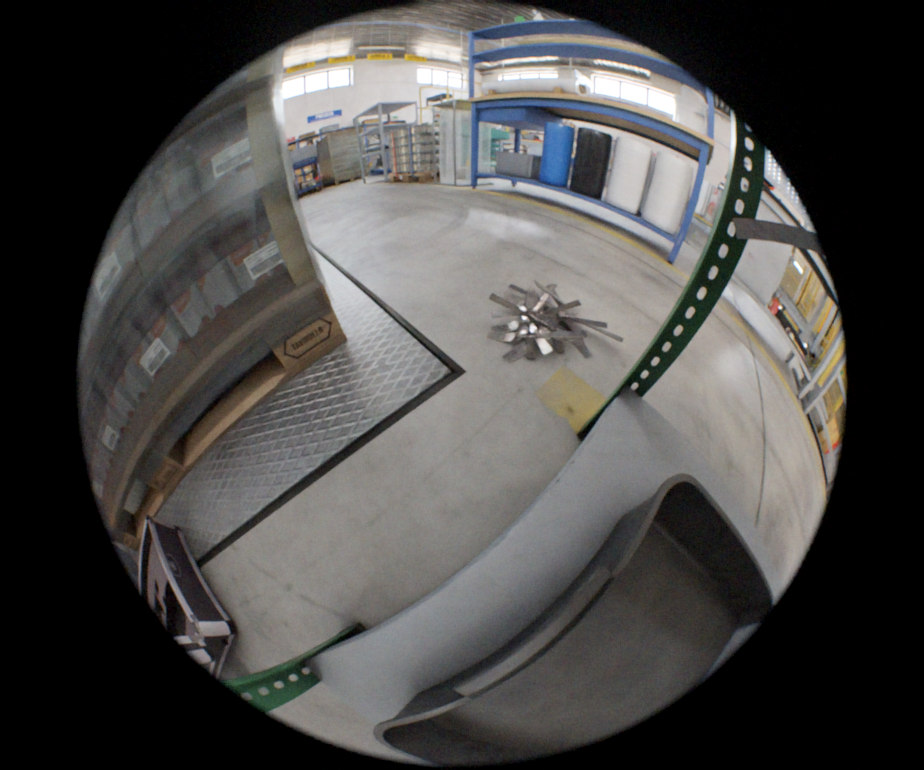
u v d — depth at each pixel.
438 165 1.875
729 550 0.076
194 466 0.271
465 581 0.145
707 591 0.081
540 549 0.159
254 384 0.377
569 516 0.174
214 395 0.383
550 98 0.613
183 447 0.270
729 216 0.063
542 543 0.162
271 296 0.329
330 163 3.062
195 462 0.272
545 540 0.163
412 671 0.087
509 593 0.137
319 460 0.319
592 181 0.967
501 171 1.463
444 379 0.422
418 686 0.075
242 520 0.238
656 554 0.135
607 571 0.092
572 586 0.127
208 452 0.297
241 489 0.270
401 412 0.371
